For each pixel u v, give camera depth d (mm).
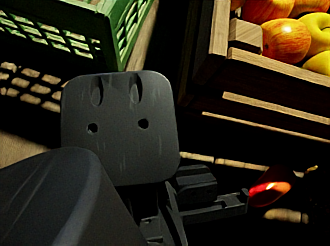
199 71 135
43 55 272
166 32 307
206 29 133
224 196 150
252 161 278
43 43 241
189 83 174
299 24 243
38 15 177
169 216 112
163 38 304
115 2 161
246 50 120
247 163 276
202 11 165
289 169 246
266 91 141
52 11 165
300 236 264
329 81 121
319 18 266
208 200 139
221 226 251
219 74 132
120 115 76
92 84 78
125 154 74
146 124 79
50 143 246
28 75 262
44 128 249
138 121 77
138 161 74
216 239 246
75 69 274
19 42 251
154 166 74
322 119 185
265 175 248
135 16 249
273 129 241
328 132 203
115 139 74
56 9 160
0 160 232
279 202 269
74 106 75
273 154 284
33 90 259
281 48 246
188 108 232
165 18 313
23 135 243
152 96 79
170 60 296
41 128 249
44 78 265
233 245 247
